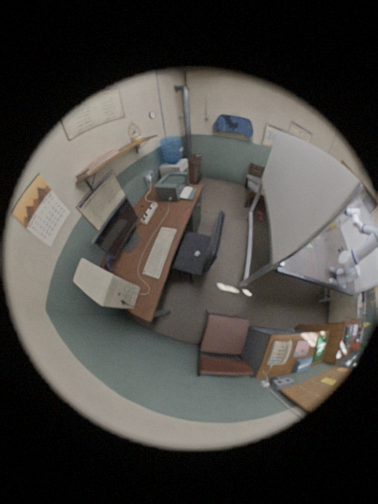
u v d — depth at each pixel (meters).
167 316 1.394
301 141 0.244
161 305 1.452
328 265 0.678
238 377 0.535
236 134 1.293
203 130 1.382
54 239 0.377
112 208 0.864
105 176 0.627
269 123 0.774
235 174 2.223
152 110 0.509
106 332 0.675
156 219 1.054
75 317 0.546
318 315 1.165
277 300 1.395
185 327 1.335
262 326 1.271
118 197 0.884
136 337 0.889
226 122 1.030
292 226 0.523
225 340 0.870
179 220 1.035
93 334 0.524
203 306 1.437
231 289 1.508
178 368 0.592
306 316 1.214
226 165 2.076
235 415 0.151
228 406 0.226
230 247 1.752
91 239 0.734
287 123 0.563
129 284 0.653
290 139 0.348
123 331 0.880
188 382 0.439
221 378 0.525
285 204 0.611
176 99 0.571
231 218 1.979
